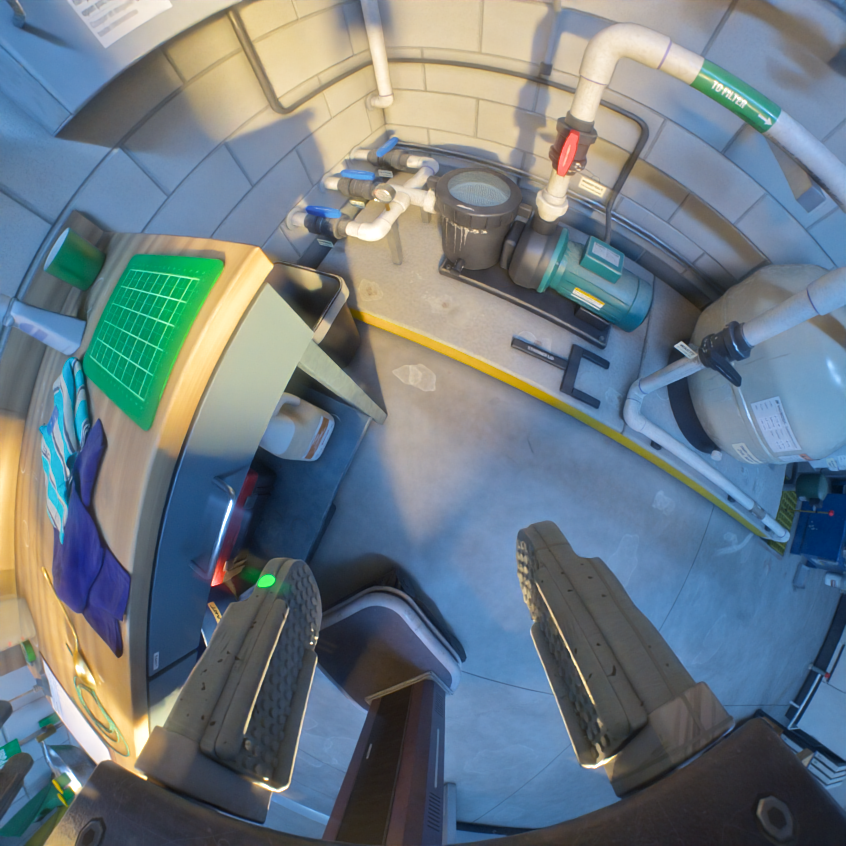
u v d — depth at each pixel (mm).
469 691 985
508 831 763
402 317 1034
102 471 220
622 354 972
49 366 258
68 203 186
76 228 222
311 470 922
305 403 792
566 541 77
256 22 189
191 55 168
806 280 263
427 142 917
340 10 270
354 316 1136
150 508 226
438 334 1019
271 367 354
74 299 269
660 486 1024
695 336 718
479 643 1011
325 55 389
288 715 52
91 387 235
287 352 371
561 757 882
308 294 962
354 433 925
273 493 922
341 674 793
